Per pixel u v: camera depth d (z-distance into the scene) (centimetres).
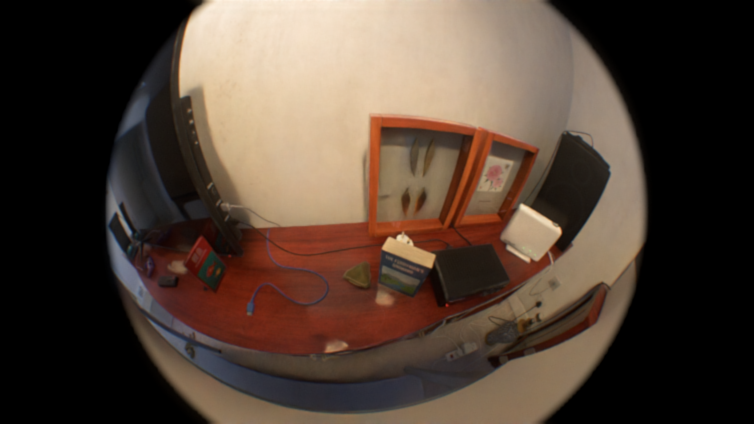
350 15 21.8
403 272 31.9
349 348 27.2
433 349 80.7
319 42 26.4
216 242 31.0
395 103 41.4
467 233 54.0
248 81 28.1
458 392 12.0
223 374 31.0
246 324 26.4
